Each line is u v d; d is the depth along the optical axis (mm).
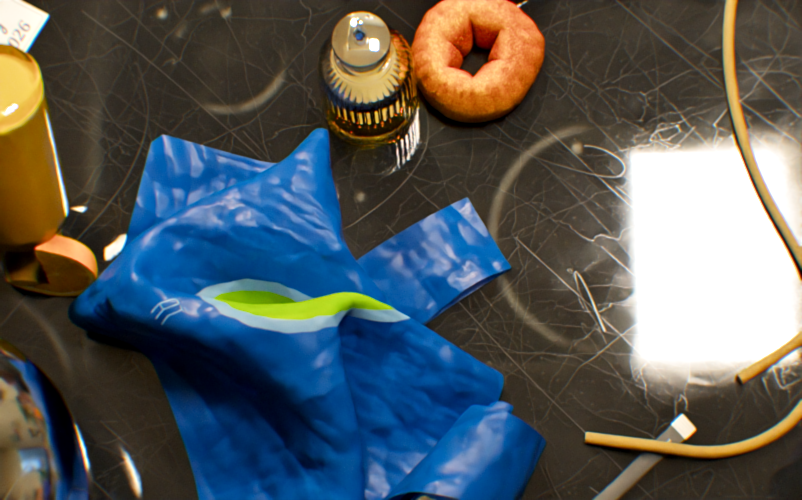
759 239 1023
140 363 1017
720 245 1023
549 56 1055
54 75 1063
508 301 1019
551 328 1014
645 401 1001
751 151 1030
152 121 1053
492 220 1031
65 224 1039
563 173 1037
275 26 1066
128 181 1044
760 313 1012
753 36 1055
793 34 1054
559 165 1038
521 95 1034
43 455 880
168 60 1063
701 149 1038
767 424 996
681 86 1048
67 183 1045
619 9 1062
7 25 1071
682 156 1037
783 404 998
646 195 1032
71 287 1016
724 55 1046
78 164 1048
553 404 1003
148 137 1051
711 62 1051
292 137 1048
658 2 1062
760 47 1053
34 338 1022
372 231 1032
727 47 1046
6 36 1069
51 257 985
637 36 1057
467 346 1013
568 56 1055
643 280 1019
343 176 1041
